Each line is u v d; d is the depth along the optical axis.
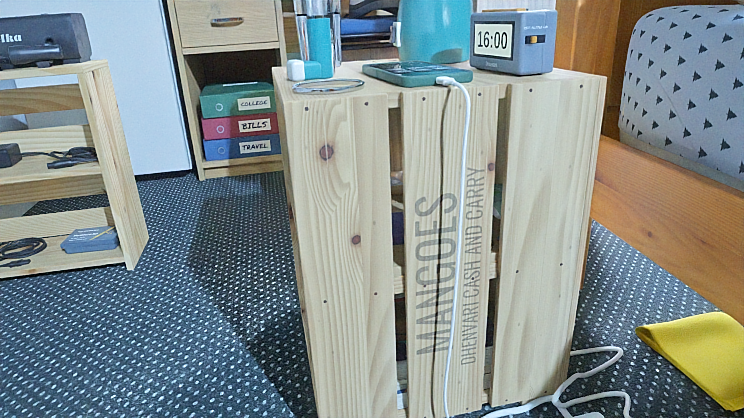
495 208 0.609
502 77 0.505
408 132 0.456
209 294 0.941
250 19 1.468
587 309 0.833
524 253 0.535
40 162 1.020
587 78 0.475
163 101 1.506
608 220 0.677
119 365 0.754
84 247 1.056
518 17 0.480
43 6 1.346
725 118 0.514
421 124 0.456
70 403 0.679
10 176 0.931
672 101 0.590
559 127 0.487
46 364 0.762
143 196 1.504
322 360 0.530
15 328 0.860
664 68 0.598
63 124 1.468
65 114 1.459
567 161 0.504
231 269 1.032
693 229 0.519
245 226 1.245
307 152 0.443
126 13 1.397
